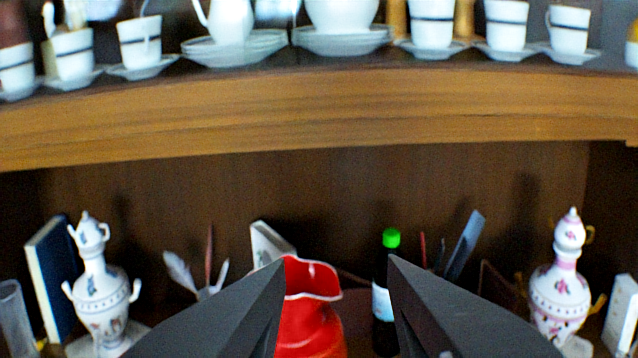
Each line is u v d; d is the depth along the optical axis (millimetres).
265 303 118
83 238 713
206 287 947
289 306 604
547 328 662
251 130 532
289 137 534
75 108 520
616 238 746
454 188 872
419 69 509
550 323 652
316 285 682
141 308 945
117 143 538
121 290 758
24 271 816
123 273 788
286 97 516
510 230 900
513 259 921
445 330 86
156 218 900
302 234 906
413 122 527
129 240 917
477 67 506
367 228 900
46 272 788
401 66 509
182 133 534
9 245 767
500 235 903
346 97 515
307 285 695
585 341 746
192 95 516
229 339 87
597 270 816
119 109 521
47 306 798
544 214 888
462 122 525
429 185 871
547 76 501
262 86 512
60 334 823
